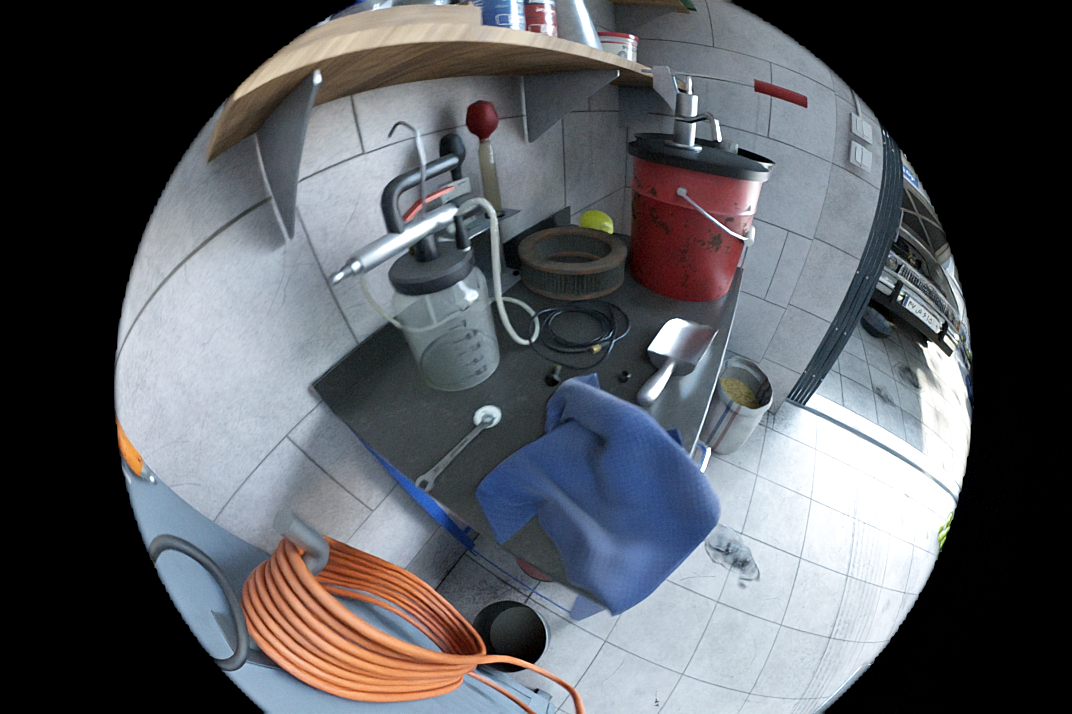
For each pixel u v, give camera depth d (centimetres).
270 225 26.3
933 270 128.1
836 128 45.7
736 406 103.3
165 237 13.5
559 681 41.9
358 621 19.1
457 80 35.9
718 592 89.7
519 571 102.0
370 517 59.7
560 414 37.9
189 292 19.9
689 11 40.4
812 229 75.0
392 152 35.3
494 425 39.2
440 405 41.8
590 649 82.6
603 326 50.0
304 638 16.7
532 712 40.5
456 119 40.4
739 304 110.3
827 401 138.4
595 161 81.2
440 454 36.8
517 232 67.0
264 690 9.6
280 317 32.3
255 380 31.7
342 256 36.9
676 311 52.6
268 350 32.3
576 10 26.6
